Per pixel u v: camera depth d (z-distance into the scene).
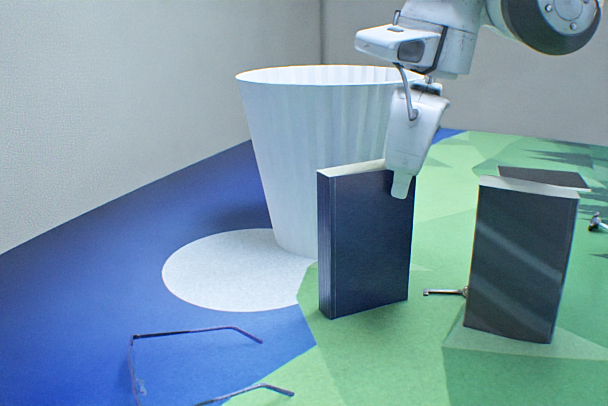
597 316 0.587
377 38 0.498
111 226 0.892
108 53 1.246
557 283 0.520
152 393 0.476
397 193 0.577
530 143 1.482
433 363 0.526
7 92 0.961
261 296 0.667
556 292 0.523
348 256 0.595
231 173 1.198
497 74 2.319
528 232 0.519
